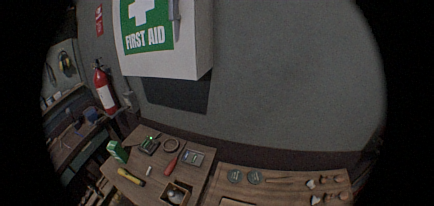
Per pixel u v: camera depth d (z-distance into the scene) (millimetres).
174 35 210
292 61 267
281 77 301
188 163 463
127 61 284
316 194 313
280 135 408
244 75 334
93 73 631
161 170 434
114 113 588
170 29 204
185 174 430
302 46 235
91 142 576
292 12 197
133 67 289
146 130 639
